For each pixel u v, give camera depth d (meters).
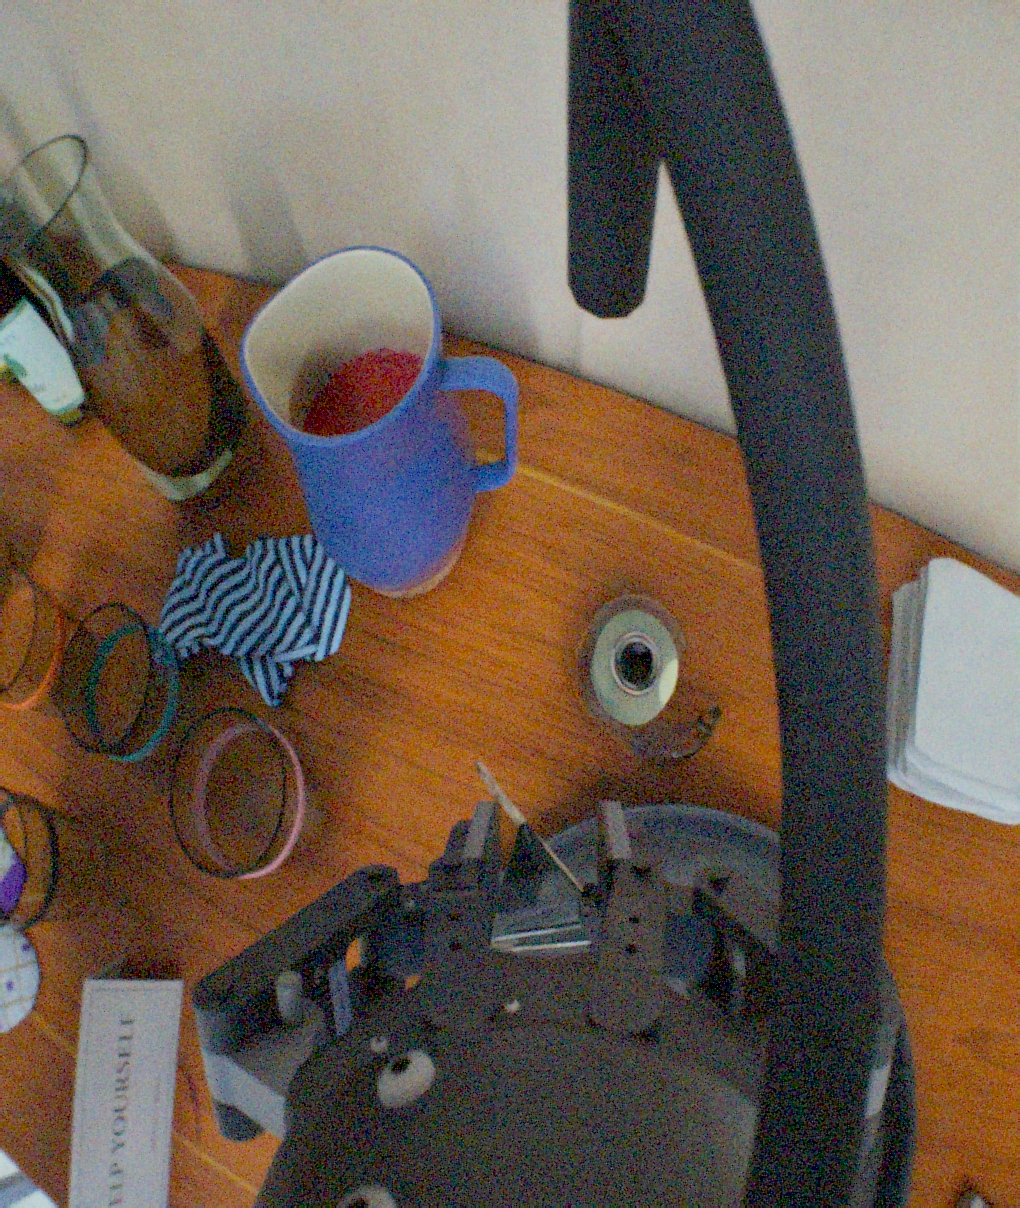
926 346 0.337
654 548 0.444
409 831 0.400
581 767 0.408
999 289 0.281
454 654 0.429
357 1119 0.053
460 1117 0.050
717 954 0.136
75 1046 0.361
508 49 0.297
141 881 0.393
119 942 0.381
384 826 0.401
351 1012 0.128
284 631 0.419
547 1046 0.058
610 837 0.166
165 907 0.388
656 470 0.459
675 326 0.421
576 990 0.109
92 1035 0.304
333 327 0.338
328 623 0.434
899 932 0.371
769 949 0.114
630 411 0.472
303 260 0.502
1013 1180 0.318
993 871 0.376
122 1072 0.320
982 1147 0.327
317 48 0.327
